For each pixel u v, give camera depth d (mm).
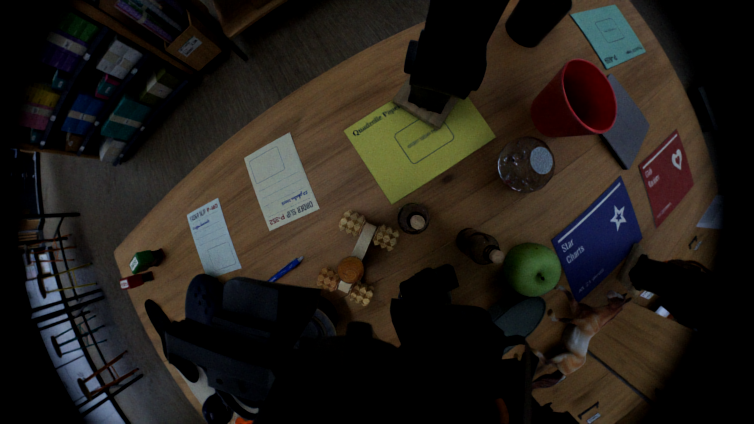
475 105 306
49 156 1937
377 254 322
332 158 332
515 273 247
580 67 206
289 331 101
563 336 268
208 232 360
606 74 270
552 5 205
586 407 553
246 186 350
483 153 305
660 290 188
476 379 74
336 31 1266
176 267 373
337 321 327
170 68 1129
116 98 969
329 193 332
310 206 335
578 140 282
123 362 1591
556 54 286
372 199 324
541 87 291
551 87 225
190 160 1394
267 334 78
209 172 361
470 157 307
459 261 307
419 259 316
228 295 86
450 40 142
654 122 253
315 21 1286
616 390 513
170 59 1068
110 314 1594
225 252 354
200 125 1387
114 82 895
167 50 986
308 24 1292
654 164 252
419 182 313
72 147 959
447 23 128
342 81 332
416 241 316
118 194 1535
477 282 303
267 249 344
